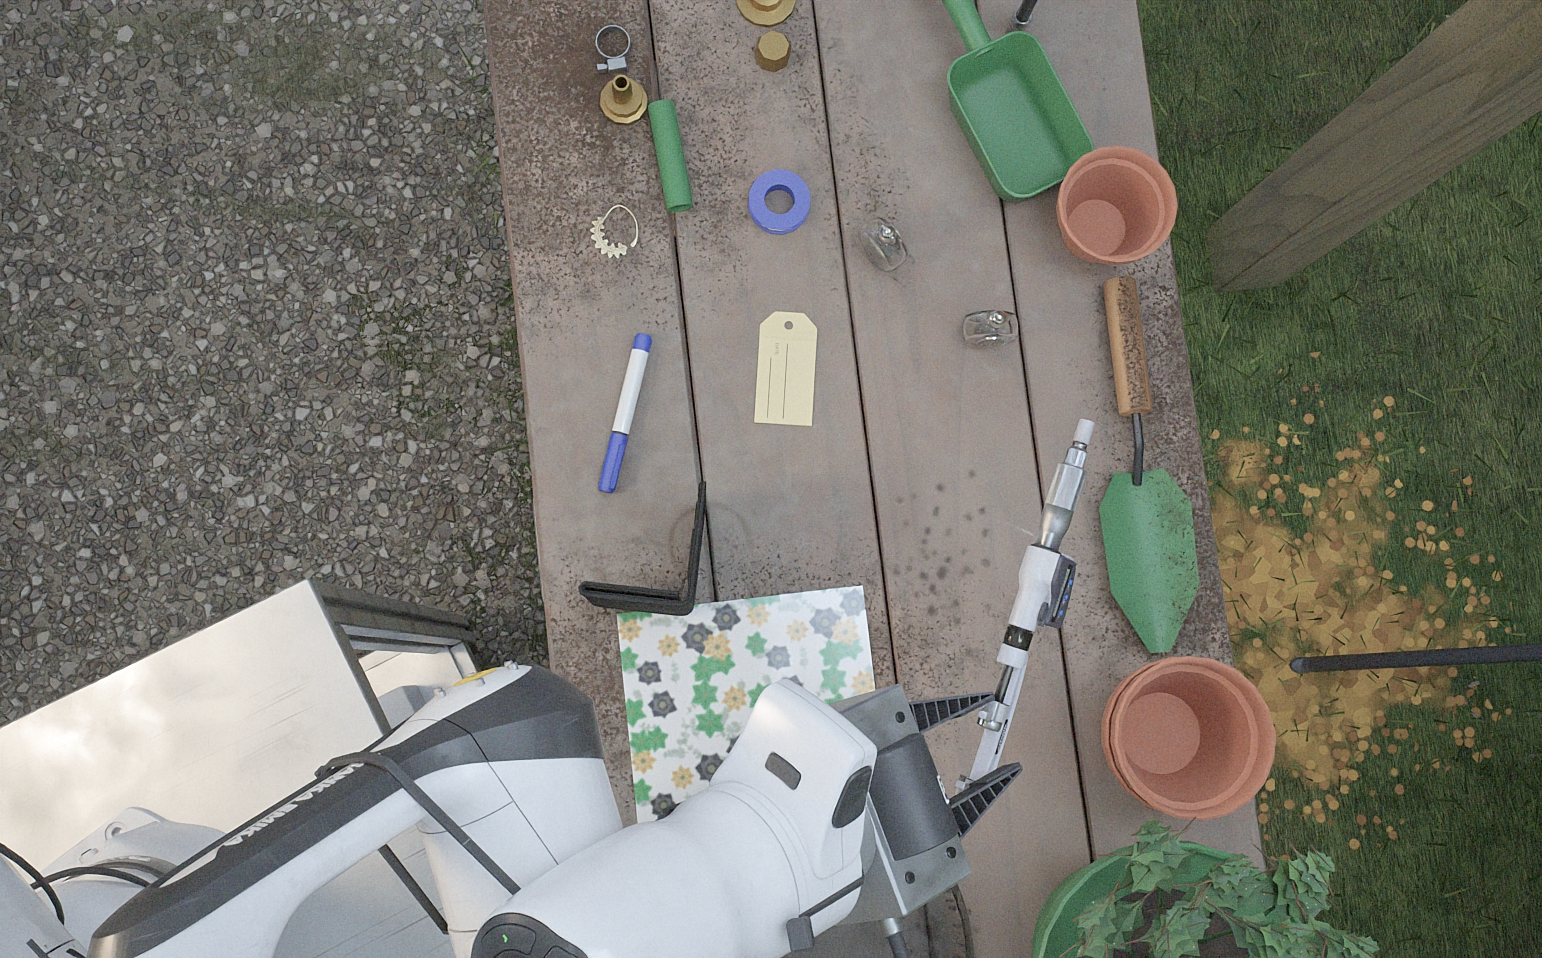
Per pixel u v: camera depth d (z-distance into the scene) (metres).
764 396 1.366
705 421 1.363
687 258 1.380
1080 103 1.414
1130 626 1.359
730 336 1.373
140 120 2.245
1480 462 2.277
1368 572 2.249
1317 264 2.302
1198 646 1.359
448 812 0.787
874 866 0.839
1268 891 1.088
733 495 1.356
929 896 0.845
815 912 0.785
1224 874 1.048
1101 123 1.412
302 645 1.307
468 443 2.212
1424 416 2.281
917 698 1.343
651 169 1.388
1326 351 2.286
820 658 1.341
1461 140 1.662
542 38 1.397
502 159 1.384
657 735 1.326
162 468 2.188
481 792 0.783
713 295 1.377
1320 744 2.216
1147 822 1.074
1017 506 1.367
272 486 2.188
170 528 2.178
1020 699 1.347
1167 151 2.312
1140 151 1.328
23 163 2.230
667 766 1.324
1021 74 1.406
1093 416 1.379
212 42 2.264
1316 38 2.343
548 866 0.789
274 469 2.192
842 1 1.415
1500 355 2.298
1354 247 2.307
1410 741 2.223
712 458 1.359
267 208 2.239
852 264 1.386
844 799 0.779
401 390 2.216
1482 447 2.280
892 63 1.410
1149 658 1.355
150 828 1.251
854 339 1.386
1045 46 1.418
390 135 2.260
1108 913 1.058
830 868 0.786
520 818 0.788
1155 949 1.033
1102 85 1.417
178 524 2.180
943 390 1.376
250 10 2.272
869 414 1.371
